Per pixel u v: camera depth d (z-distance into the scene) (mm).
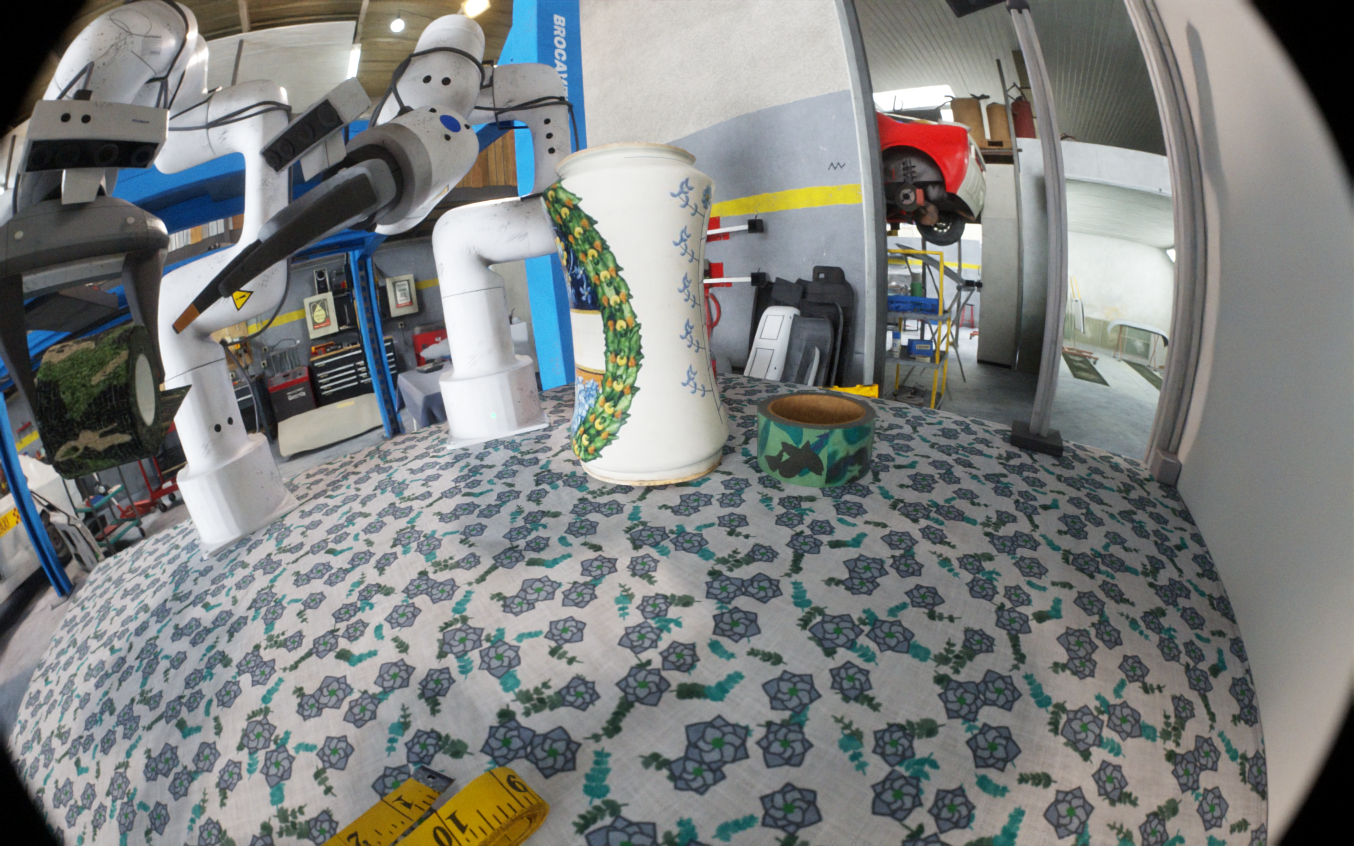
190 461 223
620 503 303
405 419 3941
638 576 225
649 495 311
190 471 224
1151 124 2033
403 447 459
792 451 298
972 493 262
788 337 2102
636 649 175
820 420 366
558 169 259
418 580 223
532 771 116
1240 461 93
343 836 63
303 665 145
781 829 91
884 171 2769
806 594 198
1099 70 1748
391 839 70
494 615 197
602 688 154
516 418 465
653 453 298
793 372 2150
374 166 143
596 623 192
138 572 172
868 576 203
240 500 255
